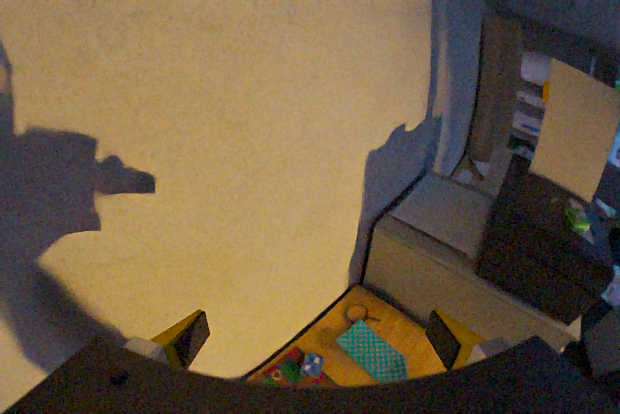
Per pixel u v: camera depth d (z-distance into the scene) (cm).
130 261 18.0
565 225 21.2
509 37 77.9
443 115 68.5
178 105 16.4
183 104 16.6
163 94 15.1
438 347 7.4
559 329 19.1
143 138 15.4
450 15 47.3
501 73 96.2
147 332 21.7
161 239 19.8
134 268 18.5
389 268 53.8
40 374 9.3
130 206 16.6
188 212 21.0
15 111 6.3
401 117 44.6
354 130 34.5
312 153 30.0
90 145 12.4
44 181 10.1
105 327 17.3
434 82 52.3
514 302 28.6
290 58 21.6
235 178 23.4
